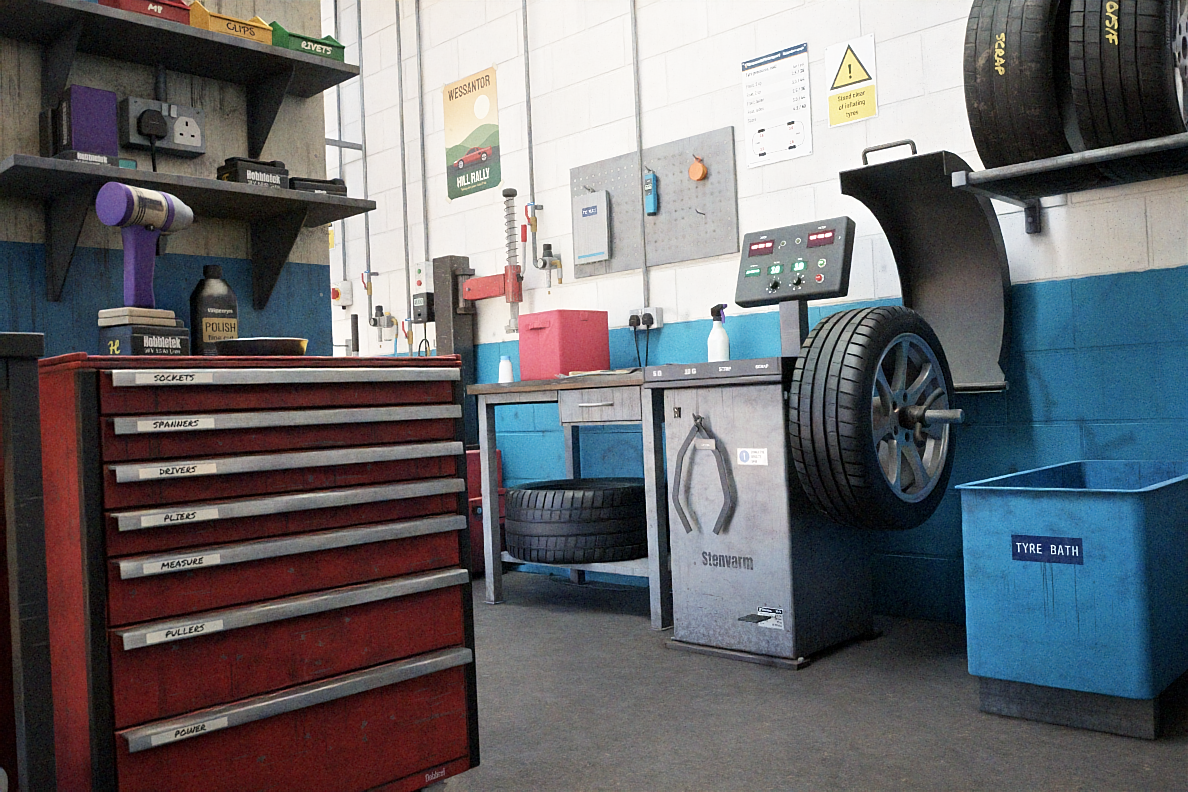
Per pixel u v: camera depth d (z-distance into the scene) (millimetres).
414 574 1742
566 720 2574
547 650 3325
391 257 5605
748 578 3075
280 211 1981
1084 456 3131
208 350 1859
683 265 4204
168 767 1419
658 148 4252
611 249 4447
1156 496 2254
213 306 1868
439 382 1796
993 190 2937
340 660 1628
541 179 4771
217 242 2016
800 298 3399
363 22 5749
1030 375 3238
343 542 1605
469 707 1813
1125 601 2203
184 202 1857
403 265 5531
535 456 4839
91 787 1366
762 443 3030
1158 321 2975
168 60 1901
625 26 4395
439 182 5301
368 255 5654
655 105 4284
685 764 2223
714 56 4068
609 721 2551
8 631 1597
